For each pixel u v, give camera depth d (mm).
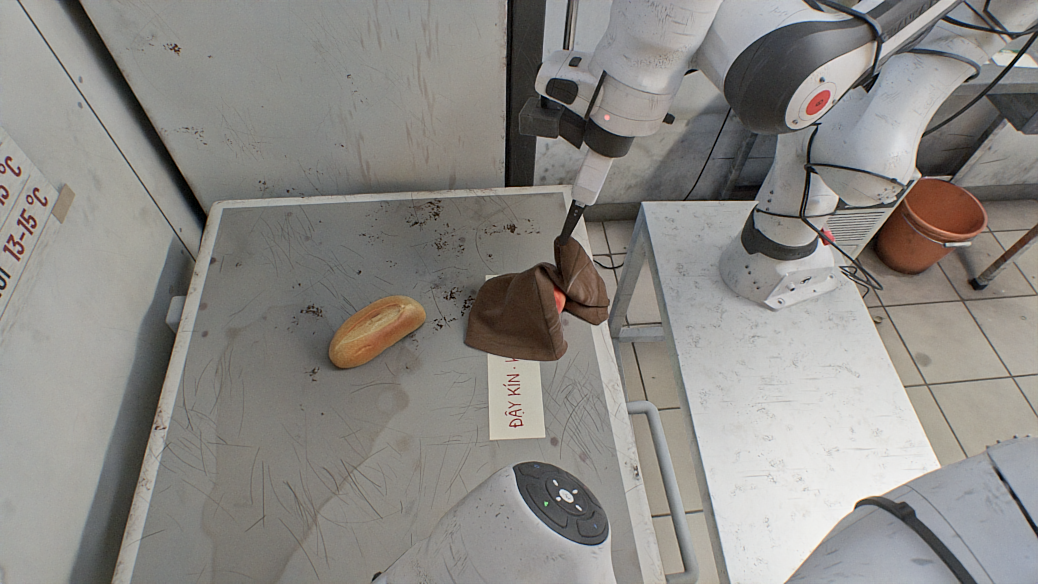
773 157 1956
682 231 1158
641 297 1930
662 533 1500
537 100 610
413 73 860
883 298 1983
